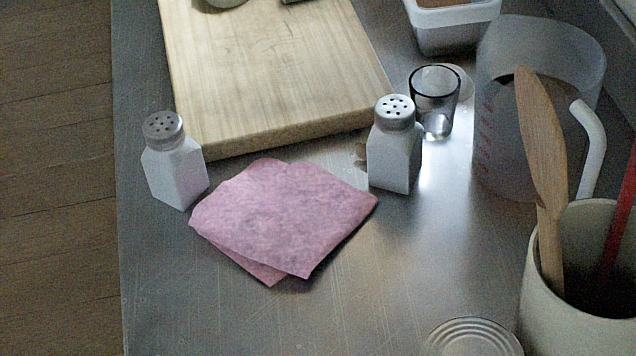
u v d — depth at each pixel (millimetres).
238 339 704
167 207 821
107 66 2366
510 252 748
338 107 867
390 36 993
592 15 887
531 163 479
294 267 735
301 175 833
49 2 2644
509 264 738
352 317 712
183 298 739
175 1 1035
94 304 1764
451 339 573
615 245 582
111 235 1903
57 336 1710
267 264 747
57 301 1776
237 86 904
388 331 699
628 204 556
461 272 737
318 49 941
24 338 1711
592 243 612
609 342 521
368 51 931
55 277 1825
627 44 820
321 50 939
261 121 861
